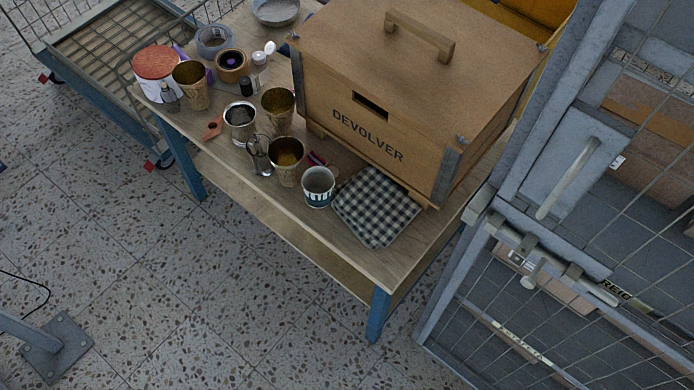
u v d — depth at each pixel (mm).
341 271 1661
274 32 1573
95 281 1847
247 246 1918
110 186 2040
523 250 828
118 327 1767
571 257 785
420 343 1628
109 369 1698
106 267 1873
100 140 2148
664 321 814
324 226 1252
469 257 1010
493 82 1078
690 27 522
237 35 1565
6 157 2103
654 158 840
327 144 1370
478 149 1200
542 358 1205
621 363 1185
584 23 540
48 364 1696
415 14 1176
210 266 1878
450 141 1003
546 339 1211
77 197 2015
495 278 1284
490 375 1583
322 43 1130
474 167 1282
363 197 1274
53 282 1844
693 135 862
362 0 1198
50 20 2492
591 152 586
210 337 1752
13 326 1470
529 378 1579
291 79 1481
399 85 1072
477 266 1300
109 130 2174
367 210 1256
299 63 1181
